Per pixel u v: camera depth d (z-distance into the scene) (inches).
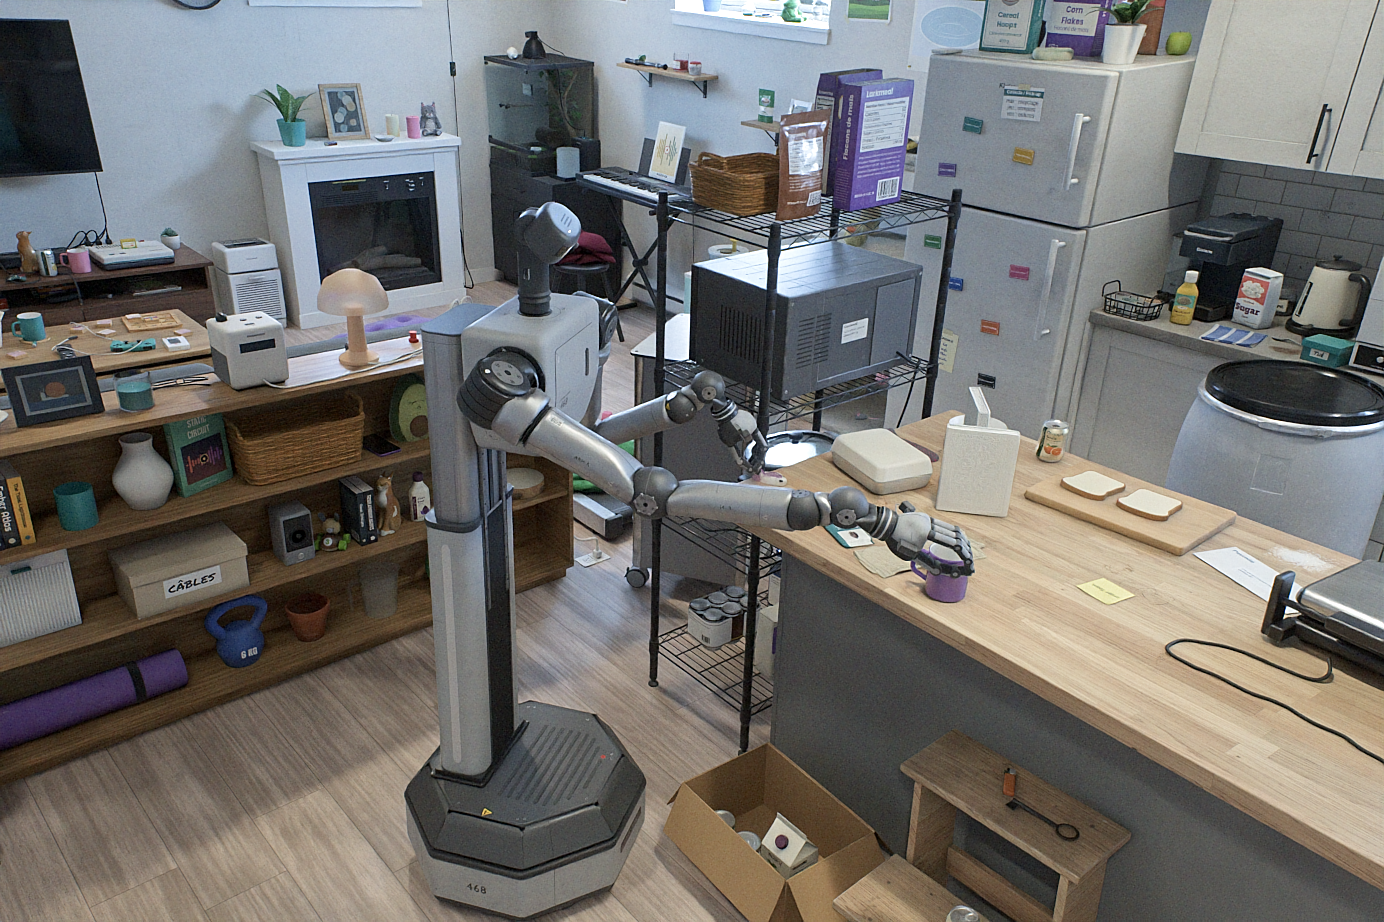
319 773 125.16
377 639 145.99
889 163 115.67
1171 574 96.10
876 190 115.81
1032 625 88.42
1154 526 101.71
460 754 108.05
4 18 210.48
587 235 241.74
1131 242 162.05
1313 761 75.77
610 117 271.16
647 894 110.83
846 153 112.83
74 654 130.27
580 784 109.04
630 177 253.45
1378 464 125.74
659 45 251.91
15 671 127.18
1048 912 99.49
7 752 123.78
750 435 103.19
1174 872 91.26
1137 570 96.49
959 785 96.25
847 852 105.85
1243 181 165.99
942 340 174.22
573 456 84.45
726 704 137.00
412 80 262.72
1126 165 154.56
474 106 273.95
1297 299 164.44
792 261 120.86
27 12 216.56
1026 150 156.04
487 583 102.55
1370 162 142.26
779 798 119.10
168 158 237.52
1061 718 95.42
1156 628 88.73
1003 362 166.95
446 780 109.27
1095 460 167.56
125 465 121.35
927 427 122.46
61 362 115.22
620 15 259.48
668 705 136.53
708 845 109.06
